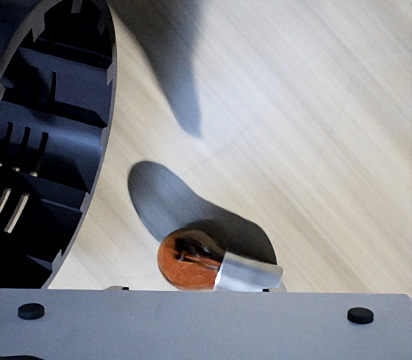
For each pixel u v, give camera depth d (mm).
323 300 201
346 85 281
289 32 281
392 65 276
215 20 286
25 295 201
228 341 178
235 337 180
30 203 301
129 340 177
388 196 285
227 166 296
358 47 277
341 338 180
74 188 296
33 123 299
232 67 288
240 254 292
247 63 287
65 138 303
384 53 276
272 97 287
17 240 287
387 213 286
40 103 302
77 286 320
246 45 286
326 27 278
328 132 285
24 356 90
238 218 299
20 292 203
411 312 195
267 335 181
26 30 212
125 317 189
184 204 303
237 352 173
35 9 214
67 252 293
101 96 294
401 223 286
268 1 281
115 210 310
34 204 300
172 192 303
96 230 313
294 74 284
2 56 203
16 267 284
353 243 291
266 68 286
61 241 293
